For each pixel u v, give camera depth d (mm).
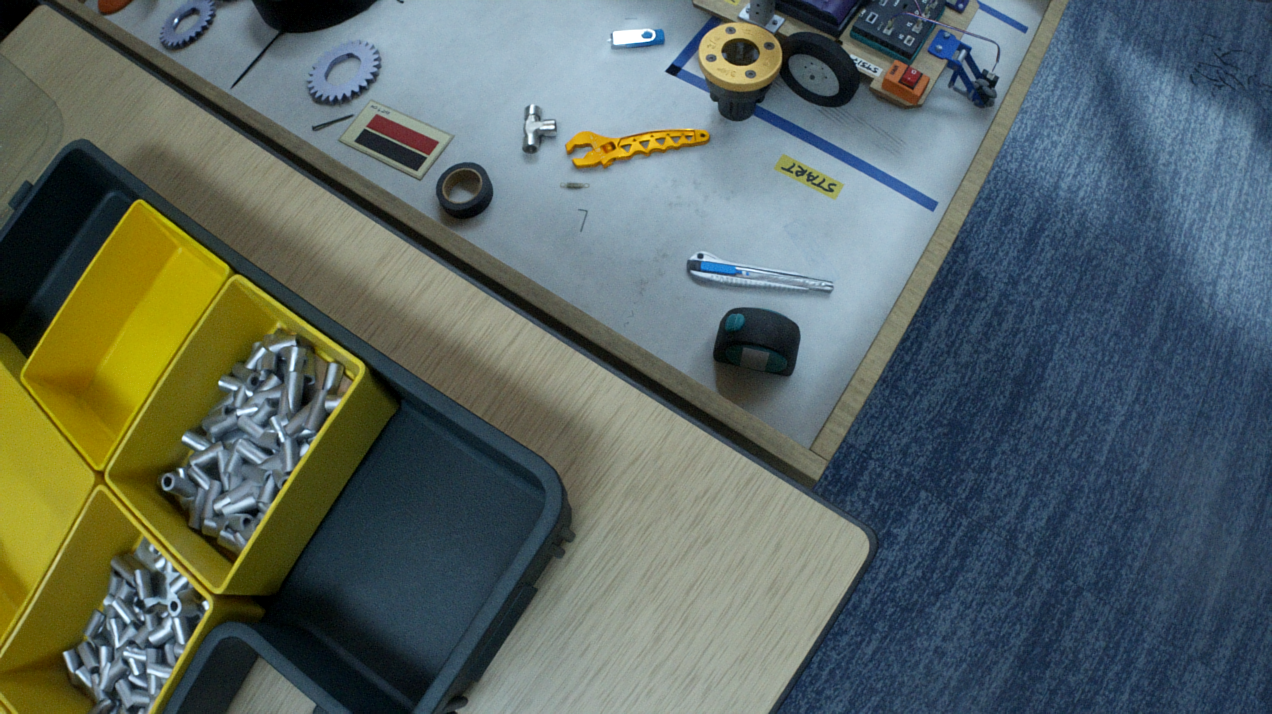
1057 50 1449
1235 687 1007
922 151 776
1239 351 1204
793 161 779
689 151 789
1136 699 1021
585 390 311
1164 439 1163
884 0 760
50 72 407
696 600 281
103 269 294
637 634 278
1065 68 1431
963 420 1201
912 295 621
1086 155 1357
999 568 1118
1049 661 1060
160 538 245
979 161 661
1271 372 1185
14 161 383
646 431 304
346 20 891
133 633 260
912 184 763
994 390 1214
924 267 629
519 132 810
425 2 889
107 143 378
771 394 699
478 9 878
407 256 336
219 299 276
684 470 298
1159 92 1406
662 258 750
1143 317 1239
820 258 741
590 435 305
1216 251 1274
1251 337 1211
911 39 741
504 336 321
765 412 693
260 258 342
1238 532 1094
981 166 659
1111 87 1412
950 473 1174
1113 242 1292
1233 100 1396
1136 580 1088
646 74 826
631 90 820
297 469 251
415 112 829
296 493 257
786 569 283
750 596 281
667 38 843
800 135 789
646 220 765
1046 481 1157
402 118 825
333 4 856
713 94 781
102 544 265
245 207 352
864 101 801
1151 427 1172
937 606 1107
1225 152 1350
